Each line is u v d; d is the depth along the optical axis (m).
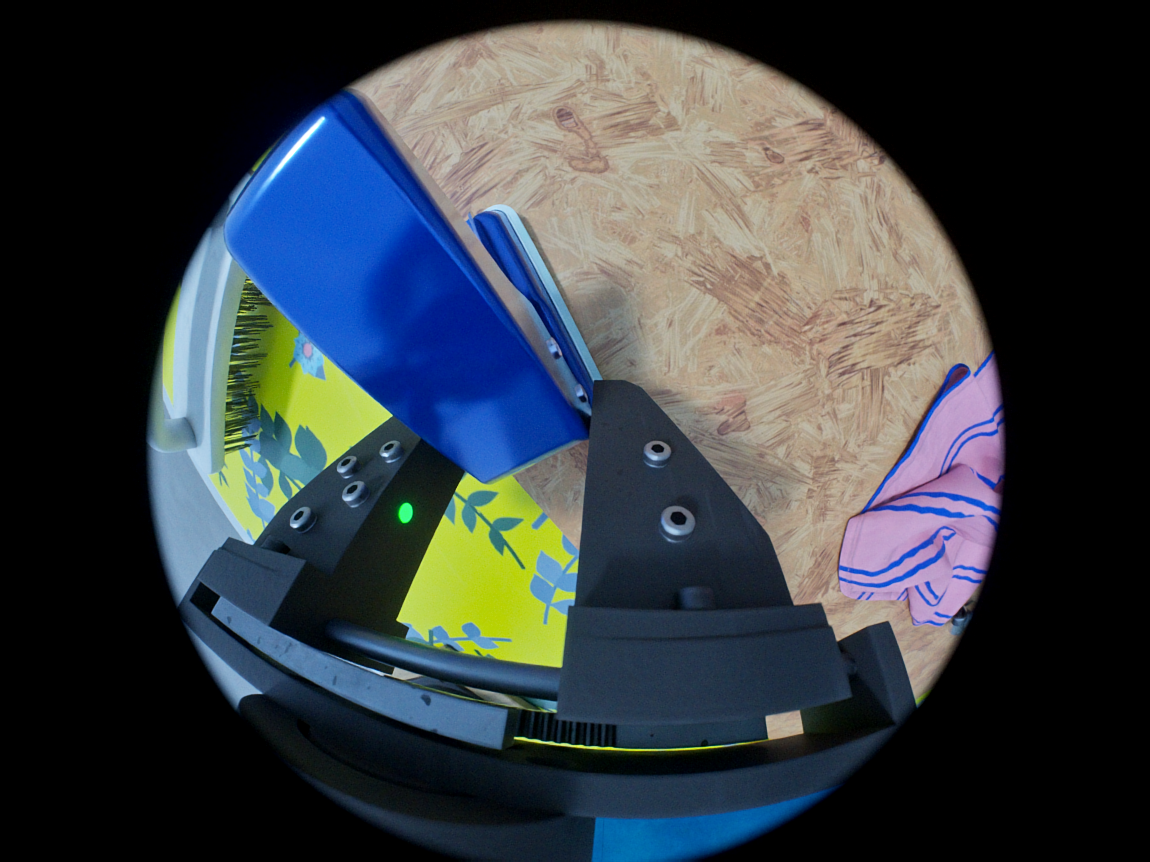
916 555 0.115
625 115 0.086
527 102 0.086
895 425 0.115
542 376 0.060
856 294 0.099
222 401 0.111
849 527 0.134
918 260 0.086
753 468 0.132
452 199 0.104
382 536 0.058
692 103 0.080
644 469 0.059
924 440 0.109
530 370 0.058
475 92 0.084
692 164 0.091
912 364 0.104
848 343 0.107
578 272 0.111
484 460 0.075
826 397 0.117
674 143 0.088
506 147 0.094
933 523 0.101
